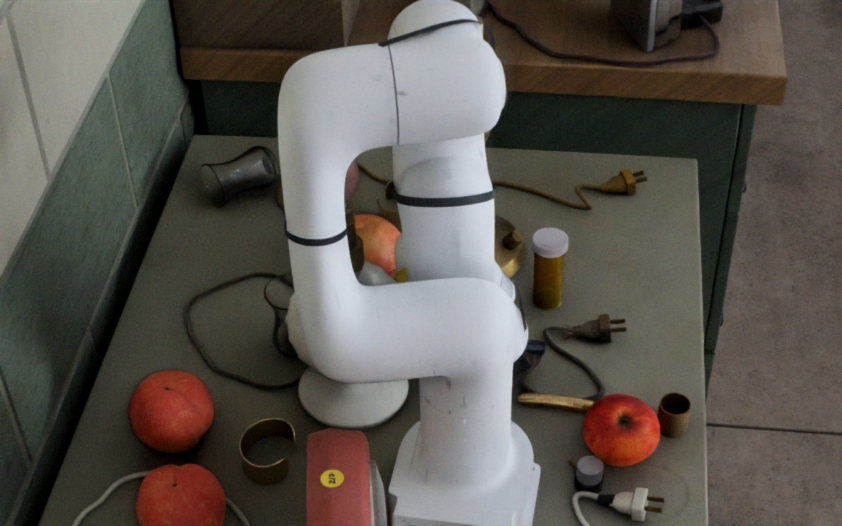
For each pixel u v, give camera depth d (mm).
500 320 1116
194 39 1735
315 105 1027
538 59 1680
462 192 1142
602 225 1604
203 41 1736
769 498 2309
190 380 1361
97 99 1477
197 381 1365
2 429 1288
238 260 1595
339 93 1025
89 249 1489
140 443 1401
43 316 1369
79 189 1444
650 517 1298
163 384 1357
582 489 1317
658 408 1361
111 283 1571
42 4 1304
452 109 1034
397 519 1227
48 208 1362
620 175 1638
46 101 1336
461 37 1049
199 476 1270
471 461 1210
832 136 3017
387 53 1034
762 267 2722
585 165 1687
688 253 1561
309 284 1085
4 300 1270
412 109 1031
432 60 1029
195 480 1265
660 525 1290
